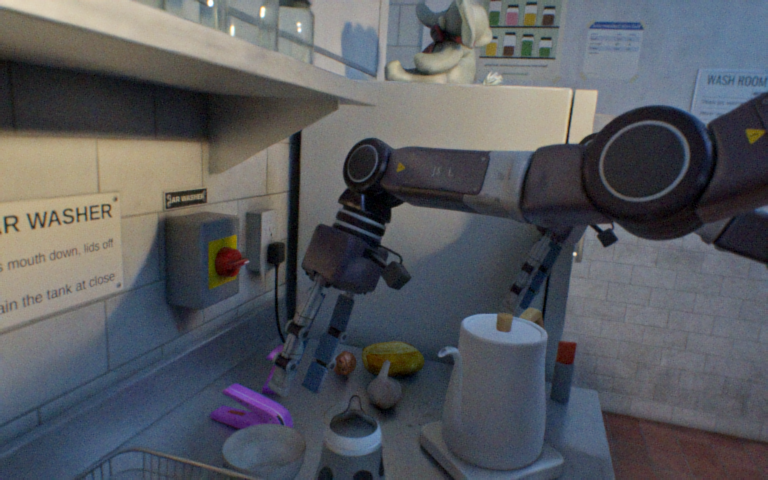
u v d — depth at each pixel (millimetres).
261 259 961
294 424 774
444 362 1058
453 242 1006
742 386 2549
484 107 944
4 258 526
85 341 640
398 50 2714
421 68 1046
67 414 615
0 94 505
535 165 476
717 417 2608
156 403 752
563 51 2498
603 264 2624
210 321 888
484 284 1005
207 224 743
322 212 1072
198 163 806
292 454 667
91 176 618
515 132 937
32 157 544
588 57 2472
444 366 1013
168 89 723
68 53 418
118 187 660
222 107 806
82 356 638
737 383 2553
